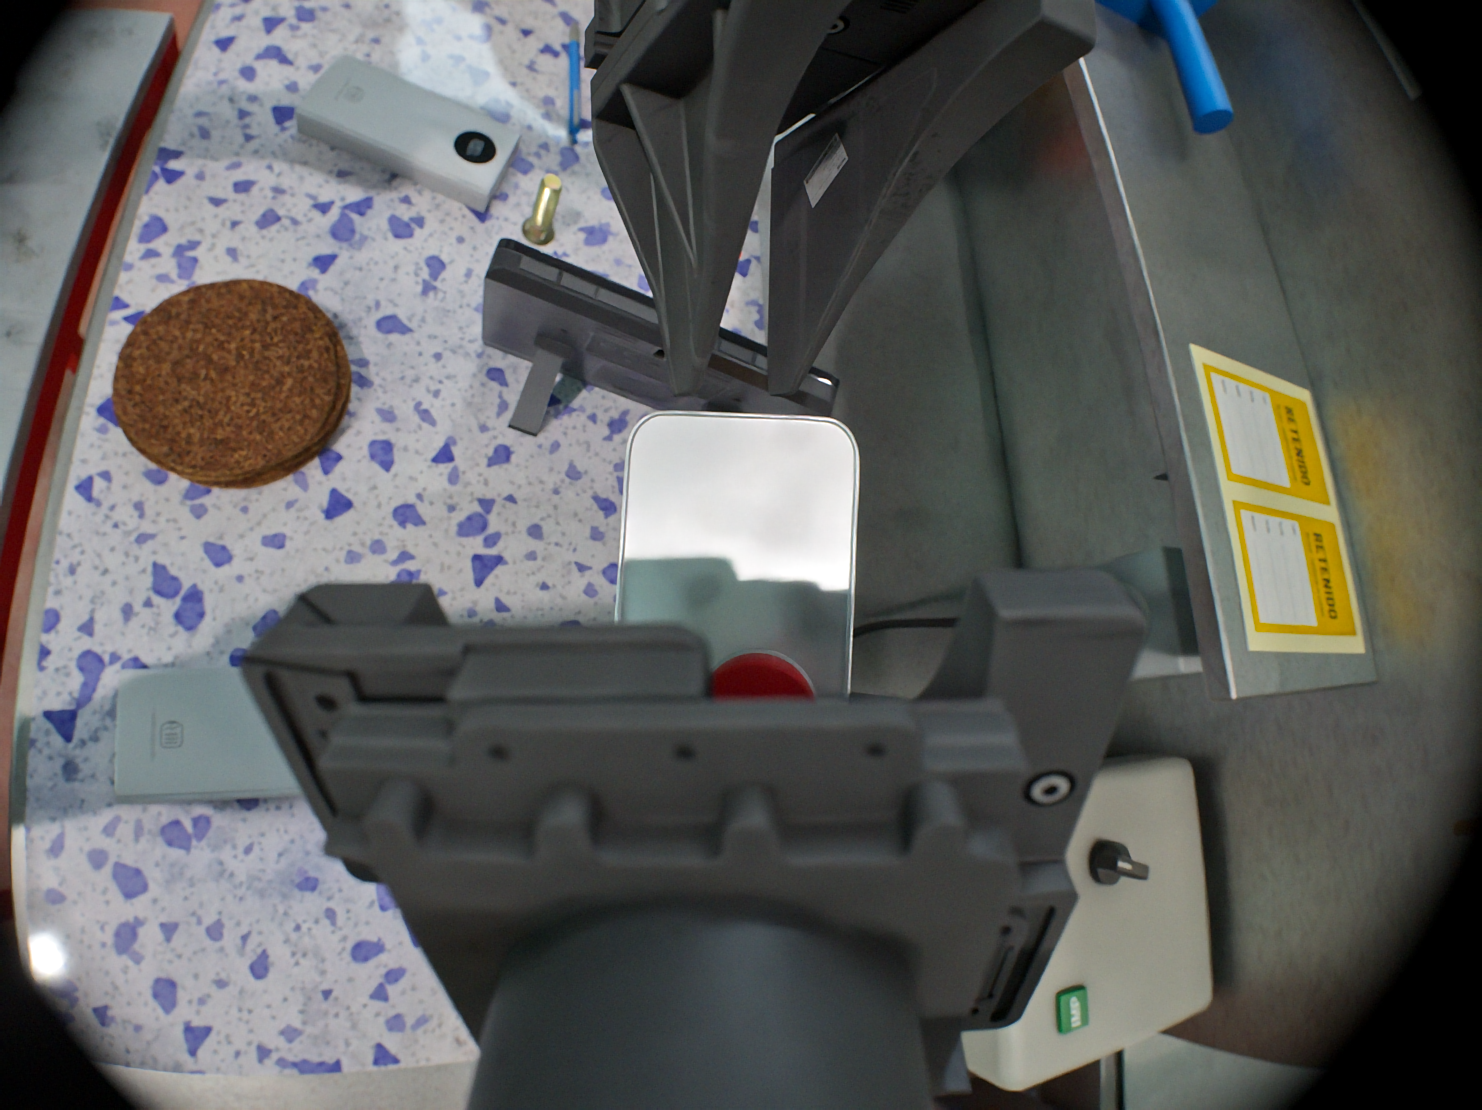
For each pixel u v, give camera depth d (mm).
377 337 465
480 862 78
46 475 1036
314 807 101
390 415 455
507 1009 77
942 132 160
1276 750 413
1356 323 385
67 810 331
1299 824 393
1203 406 347
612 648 86
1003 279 677
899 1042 74
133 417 370
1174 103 439
